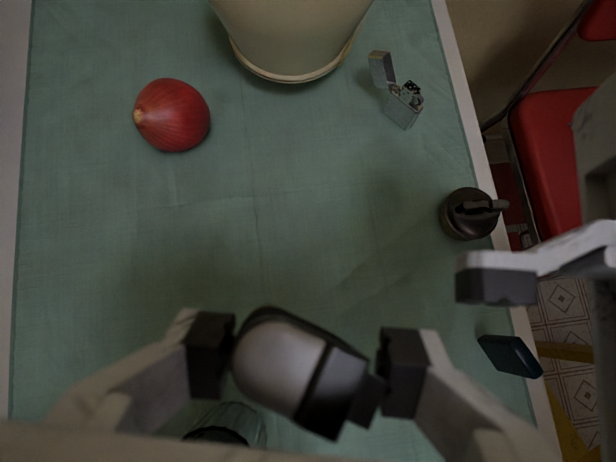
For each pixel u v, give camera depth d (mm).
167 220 376
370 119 408
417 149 402
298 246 374
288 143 399
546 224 594
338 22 284
